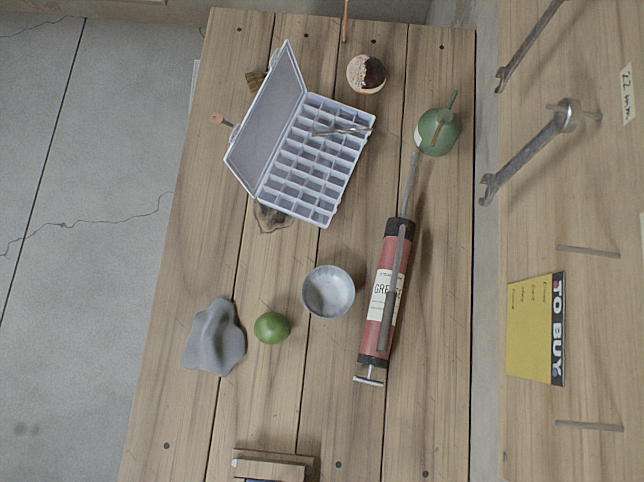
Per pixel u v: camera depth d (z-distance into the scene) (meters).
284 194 0.993
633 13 0.469
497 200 0.887
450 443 0.892
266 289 0.970
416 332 0.948
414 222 1.010
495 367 0.813
